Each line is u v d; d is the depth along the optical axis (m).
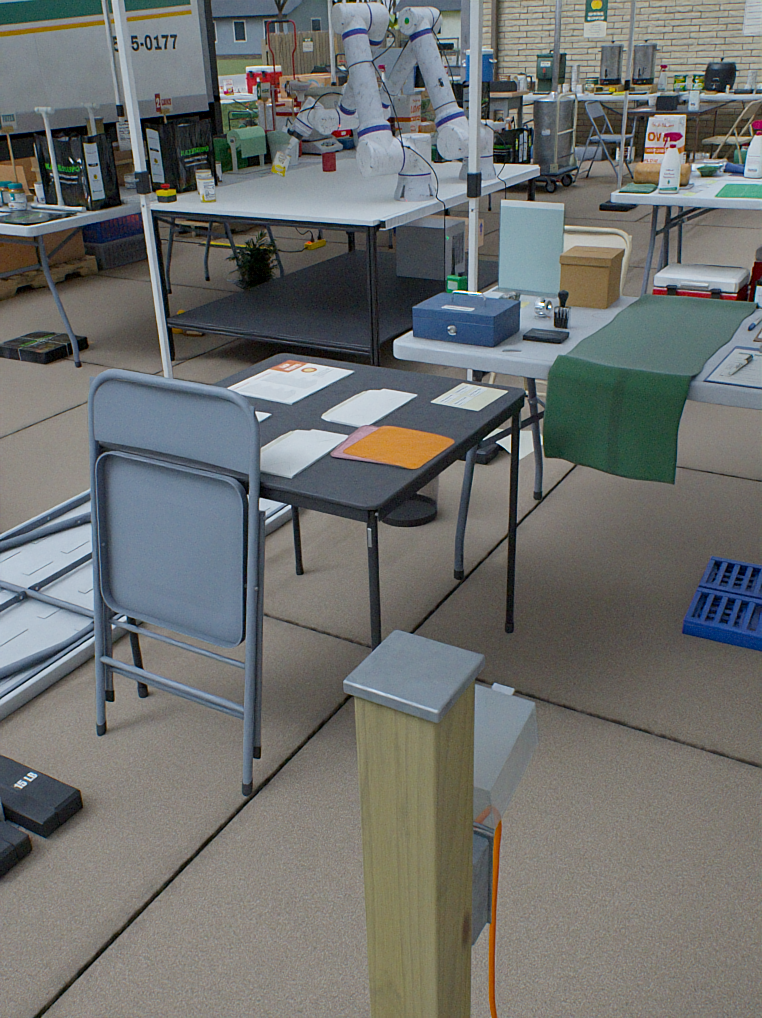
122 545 2.236
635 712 2.416
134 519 2.193
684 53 11.615
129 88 3.651
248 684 2.109
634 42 11.837
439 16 4.977
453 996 1.124
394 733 0.944
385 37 19.047
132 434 2.134
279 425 2.274
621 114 11.770
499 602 2.895
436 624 2.798
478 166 3.472
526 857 2.007
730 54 11.382
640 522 3.330
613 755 2.277
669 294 5.064
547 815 2.111
